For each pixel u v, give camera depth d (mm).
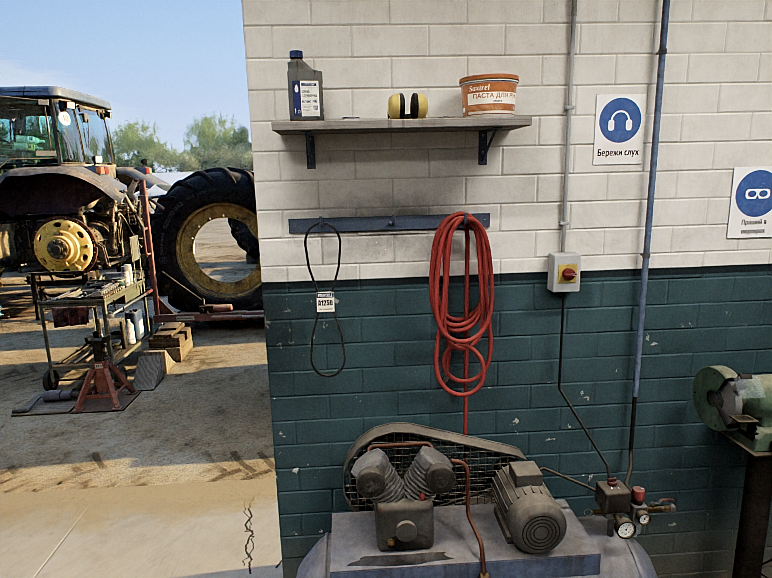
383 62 1807
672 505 1860
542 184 1927
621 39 1842
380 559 1745
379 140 1859
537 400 2102
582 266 2002
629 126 1901
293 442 2074
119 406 4321
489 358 1948
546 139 1895
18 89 7201
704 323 2082
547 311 2029
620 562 1791
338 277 1950
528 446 2145
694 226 1999
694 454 2200
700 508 2256
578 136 1900
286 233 1905
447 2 1782
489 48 1819
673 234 1999
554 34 1823
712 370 1934
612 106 1883
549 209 1948
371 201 1902
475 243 1958
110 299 4678
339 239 1836
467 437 2036
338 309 1976
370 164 1875
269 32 1765
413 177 1895
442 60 1818
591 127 1896
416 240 1941
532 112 1872
